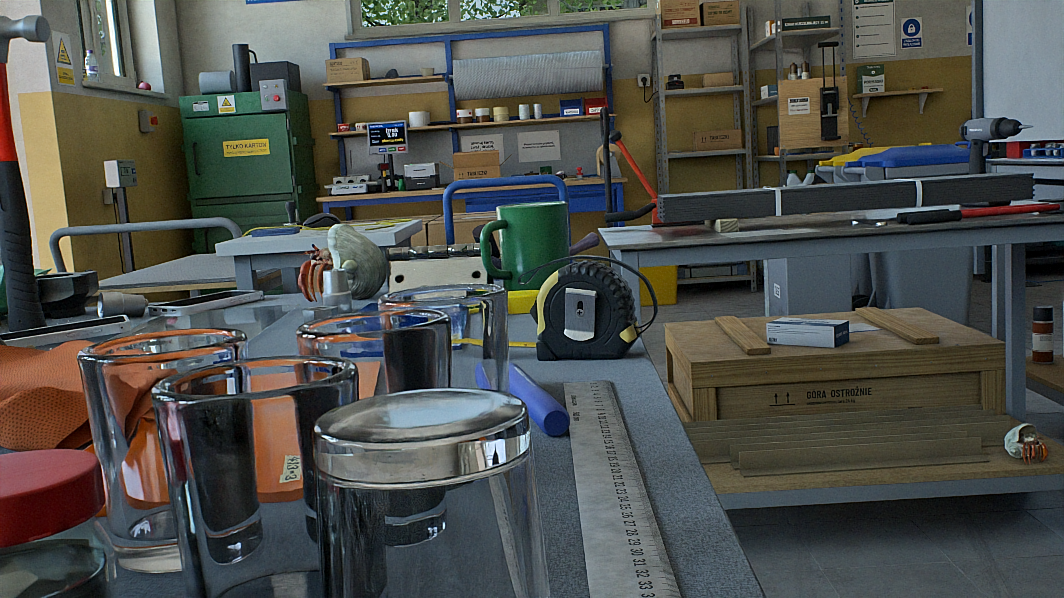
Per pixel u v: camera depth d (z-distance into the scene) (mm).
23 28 1044
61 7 5539
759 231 2453
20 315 1090
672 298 6739
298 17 7250
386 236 2387
